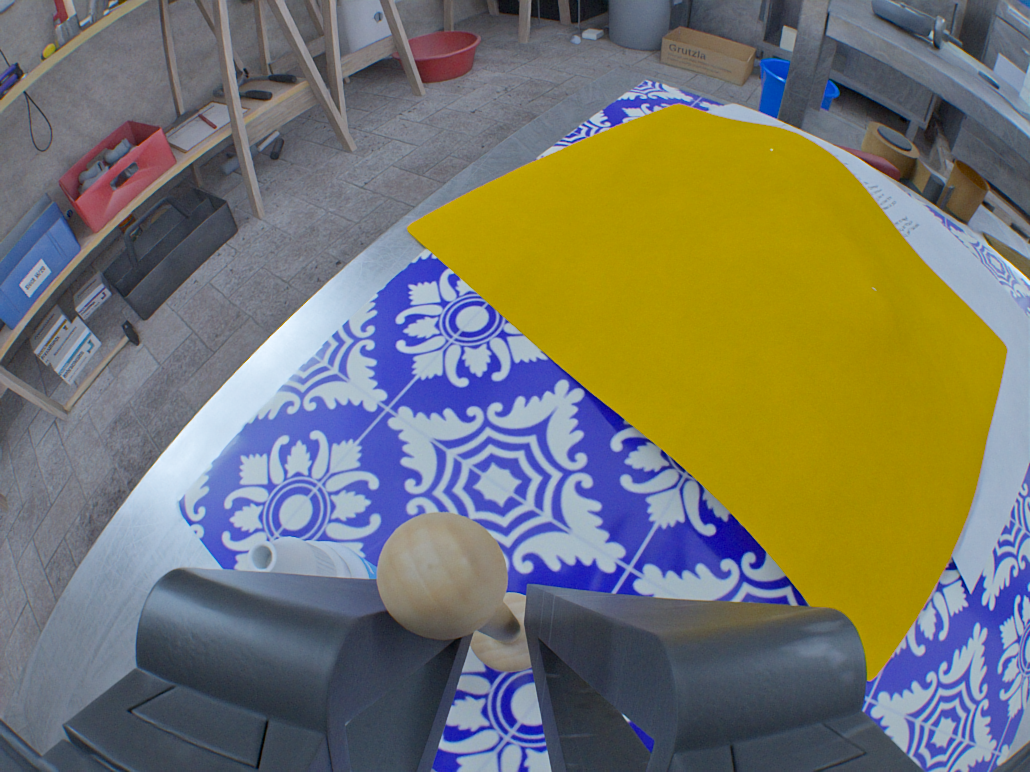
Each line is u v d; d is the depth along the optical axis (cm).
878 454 12.8
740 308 16.3
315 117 162.0
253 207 125.3
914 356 14.0
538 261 21.1
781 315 15.4
